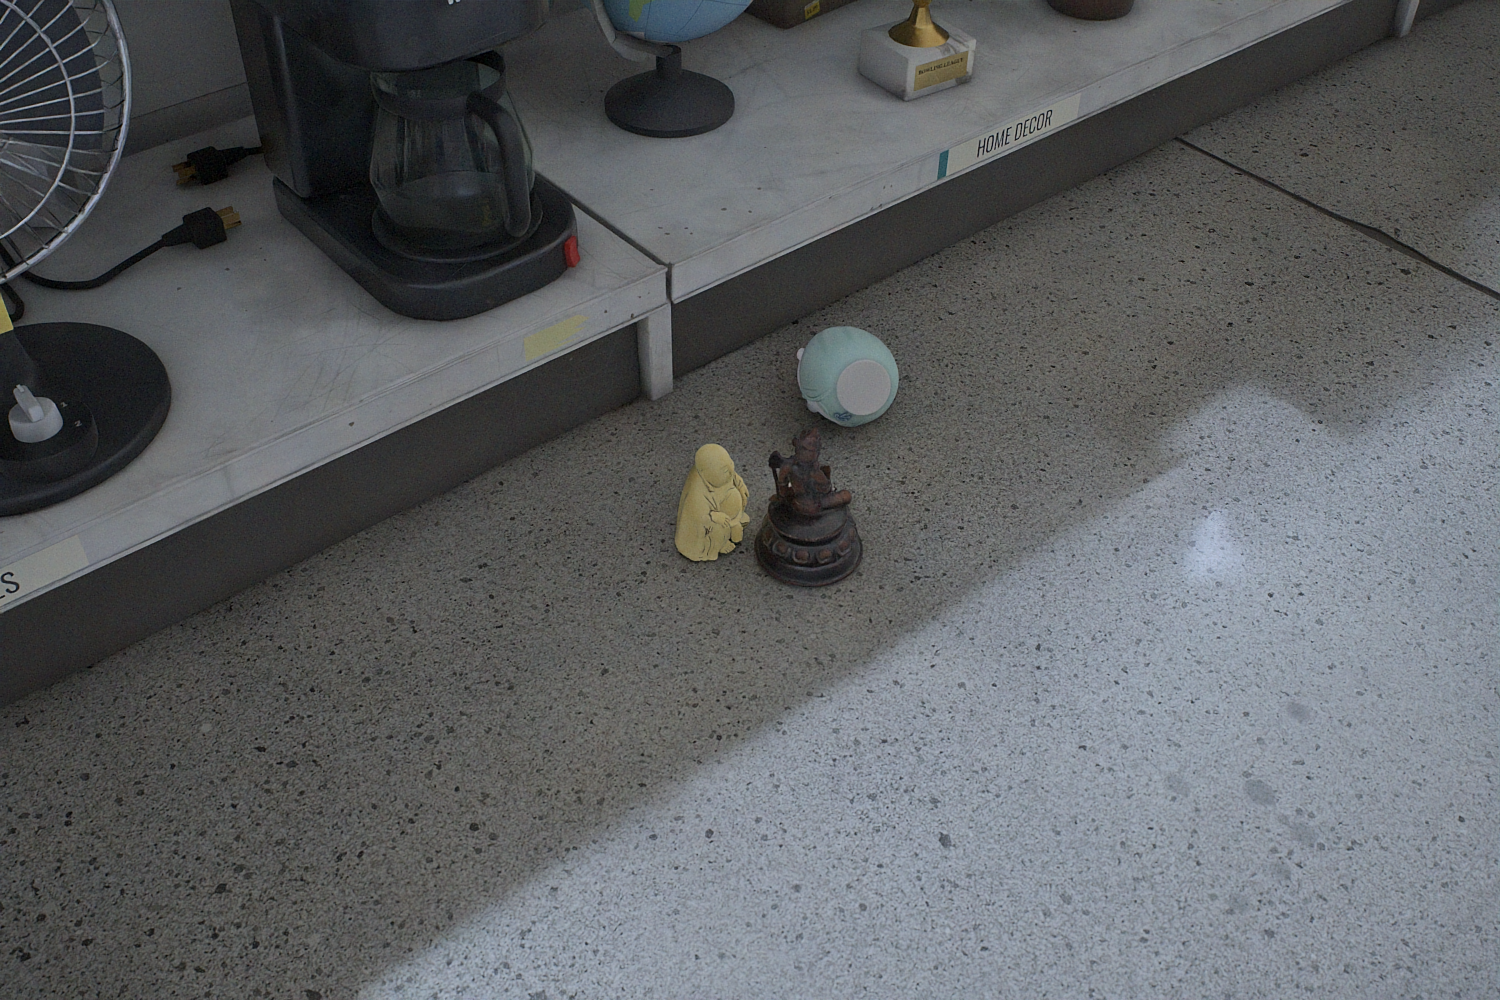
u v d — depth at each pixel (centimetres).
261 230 121.7
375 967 88.2
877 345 122.8
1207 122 170.2
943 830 96.4
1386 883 93.6
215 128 134.7
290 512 109.7
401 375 107.2
